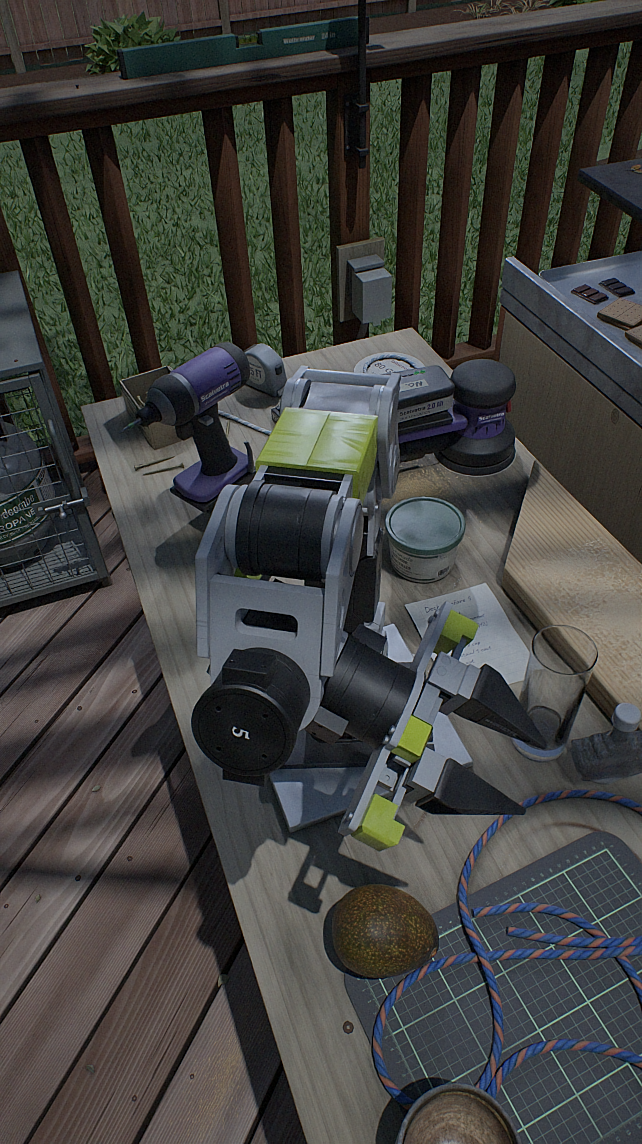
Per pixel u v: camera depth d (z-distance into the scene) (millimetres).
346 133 2024
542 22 2018
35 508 1836
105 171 1899
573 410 1243
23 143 1830
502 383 1078
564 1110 618
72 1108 1299
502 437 1141
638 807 784
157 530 1099
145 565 1053
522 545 999
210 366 957
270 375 1284
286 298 2318
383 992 681
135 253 2057
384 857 766
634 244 2657
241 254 2154
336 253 2212
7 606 2072
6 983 1436
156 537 1090
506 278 1314
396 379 584
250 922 728
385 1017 662
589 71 2212
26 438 1985
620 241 4766
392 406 557
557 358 1243
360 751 825
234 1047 1351
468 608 976
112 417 1291
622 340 1199
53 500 1839
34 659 1962
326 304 4289
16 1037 1374
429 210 5154
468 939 708
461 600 986
